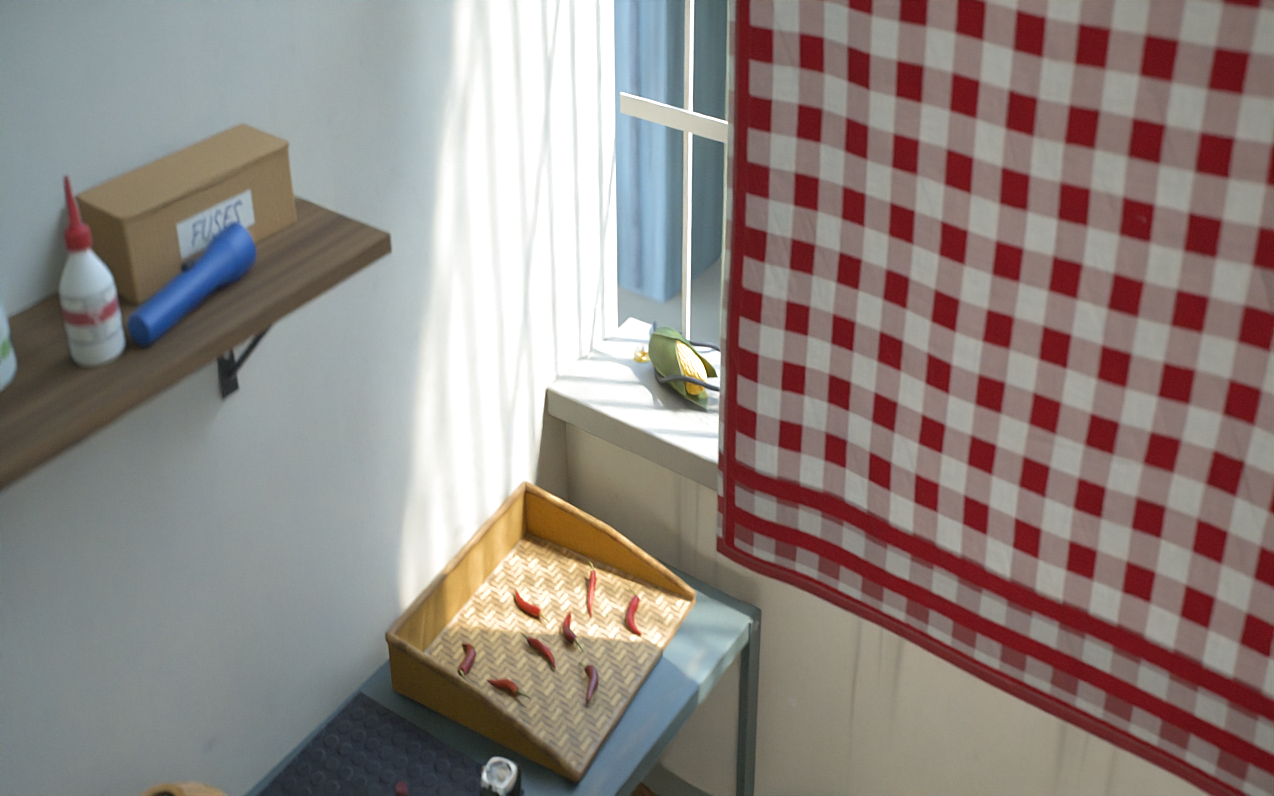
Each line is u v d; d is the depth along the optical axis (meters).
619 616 1.806
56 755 1.347
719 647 1.762
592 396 1.951
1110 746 1.630
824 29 1.313
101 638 1.363
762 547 1.577
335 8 1.449
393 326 1.649
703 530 1.941
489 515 1.923
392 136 1.572
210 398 1.418
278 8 1.381
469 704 1.628
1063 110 1.182
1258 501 1.193
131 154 1.266
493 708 1.602
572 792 1.565
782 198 1.401
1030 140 1.210
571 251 1.955
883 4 1.254
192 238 1.237
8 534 1.242
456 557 1.786
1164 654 1.301
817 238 1.399
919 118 1.271
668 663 1.738
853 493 1.480
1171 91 1.120
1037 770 1.711
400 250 1.629
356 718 1.658
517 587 1.857
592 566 1.864
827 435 1.477
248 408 1.469
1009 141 1.223
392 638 1.661
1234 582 1.231
